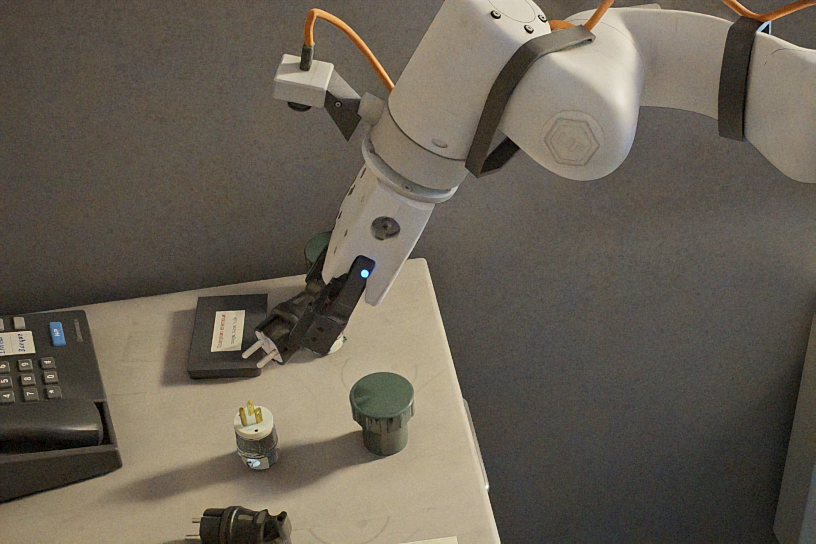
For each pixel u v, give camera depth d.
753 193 1.529
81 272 1.453
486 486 1.332
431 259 1.517
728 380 1.721
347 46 1.327
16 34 1.265
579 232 1.526
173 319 1.432
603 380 1.685
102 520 1.228
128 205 1.407
